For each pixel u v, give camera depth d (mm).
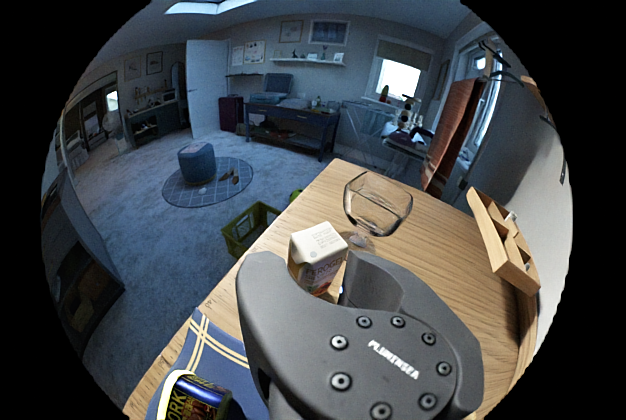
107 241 1036
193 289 988
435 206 411
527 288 135
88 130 2411
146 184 1736
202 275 1076
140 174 1895
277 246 259
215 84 2664
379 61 1870
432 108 1630
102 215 1229
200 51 1919
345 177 442
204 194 1704
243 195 1773
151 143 2812
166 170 2012
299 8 1391
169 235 1261
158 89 2554
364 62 1854
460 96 351
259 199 1754
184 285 991
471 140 925
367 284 98
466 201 647
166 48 2011
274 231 279
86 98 1563
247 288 62
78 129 1923
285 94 2521
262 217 1436
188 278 1035
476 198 305
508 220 234
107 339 492
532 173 224
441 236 322
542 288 118
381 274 88
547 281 105
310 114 2169
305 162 2504
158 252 1121
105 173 1862
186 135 3131
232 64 2568
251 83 2738
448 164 489
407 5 693
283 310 52
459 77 1012
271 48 2162
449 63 1035
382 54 1696
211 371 124
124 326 635
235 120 3073
